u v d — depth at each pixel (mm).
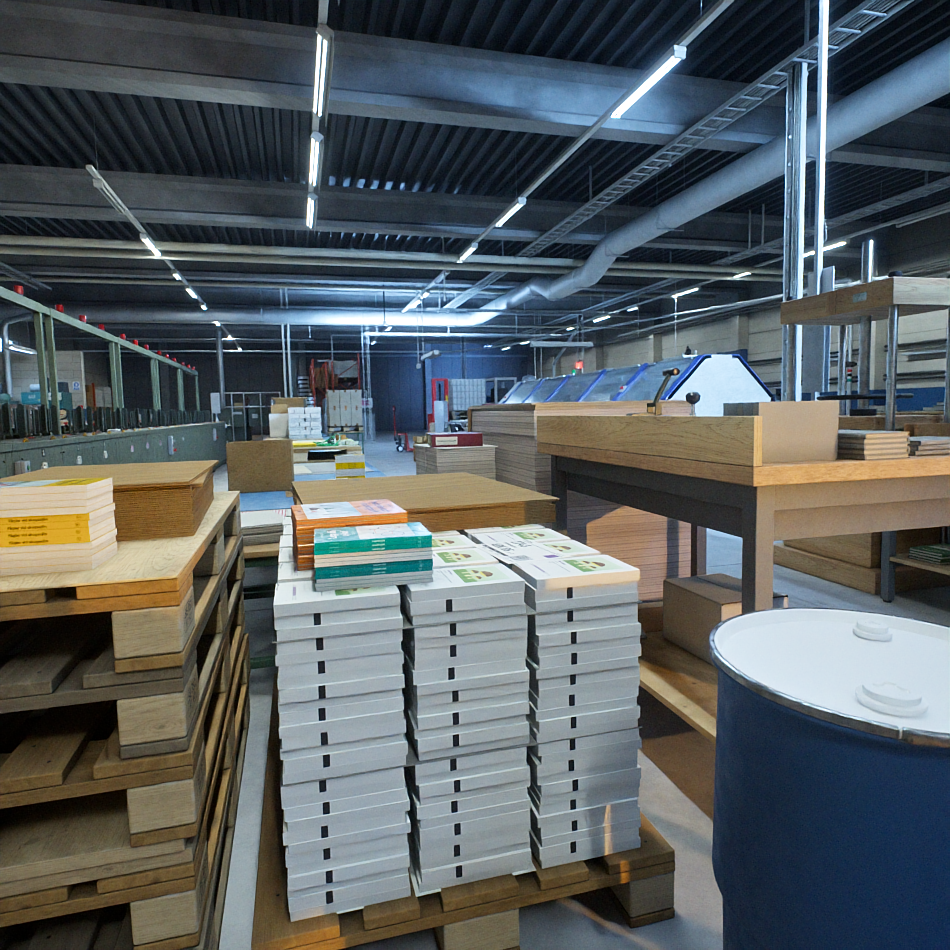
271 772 1624
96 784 1029
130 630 1026
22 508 1057
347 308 21042
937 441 1481
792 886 733
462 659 1194
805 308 3949
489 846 1230
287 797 1124
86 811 1153
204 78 6556
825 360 4640
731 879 822
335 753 1140
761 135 8277
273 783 1575
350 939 1140
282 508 3378
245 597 3271
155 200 10896
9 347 14970
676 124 8006
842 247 14469
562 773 1262
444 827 1202
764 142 8296
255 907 1180
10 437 4414
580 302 23259
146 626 1032
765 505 1363
